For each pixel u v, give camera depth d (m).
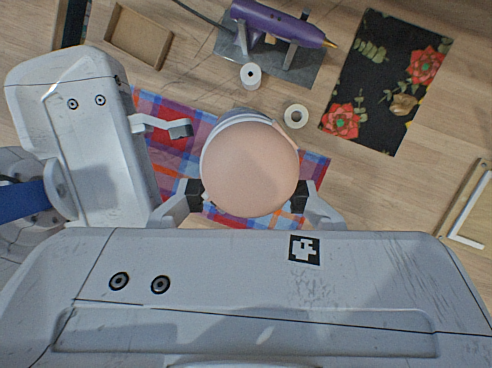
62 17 0.541
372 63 0.504
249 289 0.099
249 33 0.425
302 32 0.374
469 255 0.579
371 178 0.556
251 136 0.123
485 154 0.531
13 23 0.534
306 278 0.102
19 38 0.540
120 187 0.192
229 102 0.541
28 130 0.173
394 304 0.095
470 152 0.532
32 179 0.209
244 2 0.369
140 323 0.092
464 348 0.085
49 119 0.182
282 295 0.097
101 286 0.100
